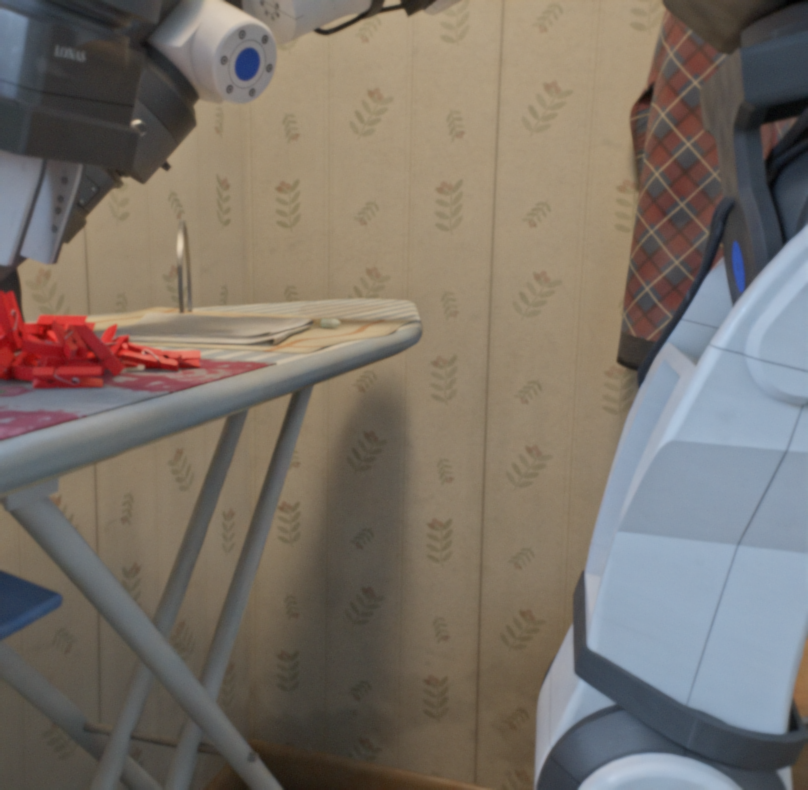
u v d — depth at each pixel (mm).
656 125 1200
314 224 1443
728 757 509
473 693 1488
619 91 1277
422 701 1518
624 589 528
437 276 1396
